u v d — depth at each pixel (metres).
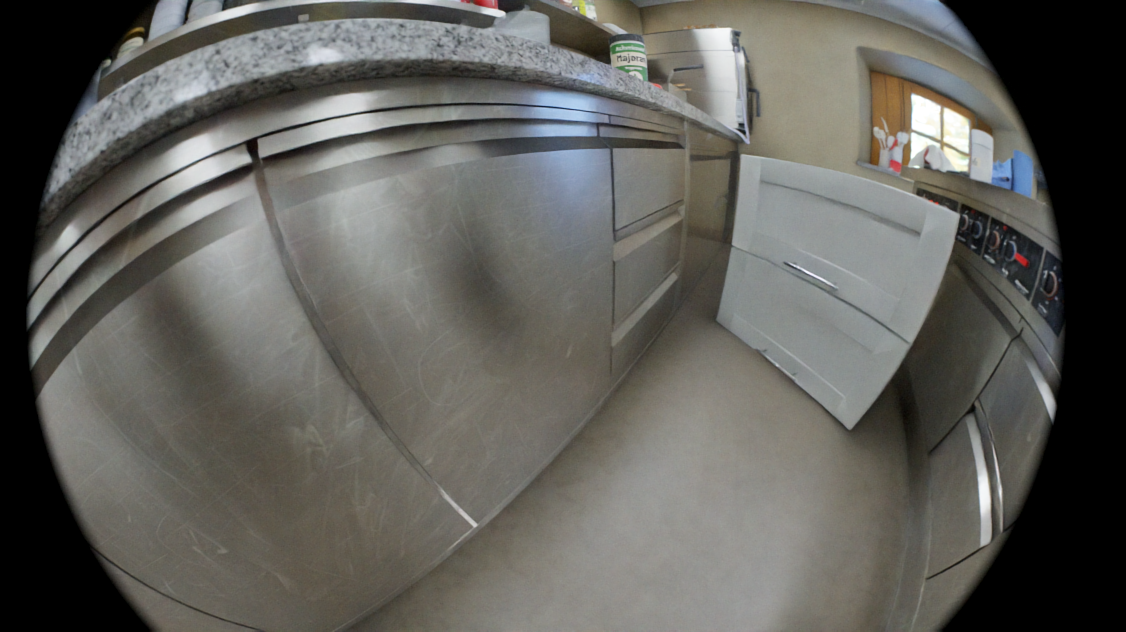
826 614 0.200
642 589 0.419
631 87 0.376
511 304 0.387
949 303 0.365
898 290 0.426
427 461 0.346
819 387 0.732
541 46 0.230
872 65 0.682
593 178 0.440
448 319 0.316
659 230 0.740
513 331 0.406
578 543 0.539
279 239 0.198
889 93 0.737
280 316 0.179
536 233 0.382
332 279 0.207
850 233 0.541
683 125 0.703
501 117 0.277
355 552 0.273
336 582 0.246
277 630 0.139
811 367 0.767
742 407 0.806
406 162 0.232
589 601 0.412
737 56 0.975
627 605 0.391
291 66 0.095
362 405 0.258
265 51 0.075
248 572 0.138
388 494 0.305
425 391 0.317
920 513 0.229
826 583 0.271
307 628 0.188
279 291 0.174
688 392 0.903
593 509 0.612
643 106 0.497
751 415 0.771
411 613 0.375
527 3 0.637
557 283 0.451
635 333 0.802
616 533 0.549
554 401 0.559
